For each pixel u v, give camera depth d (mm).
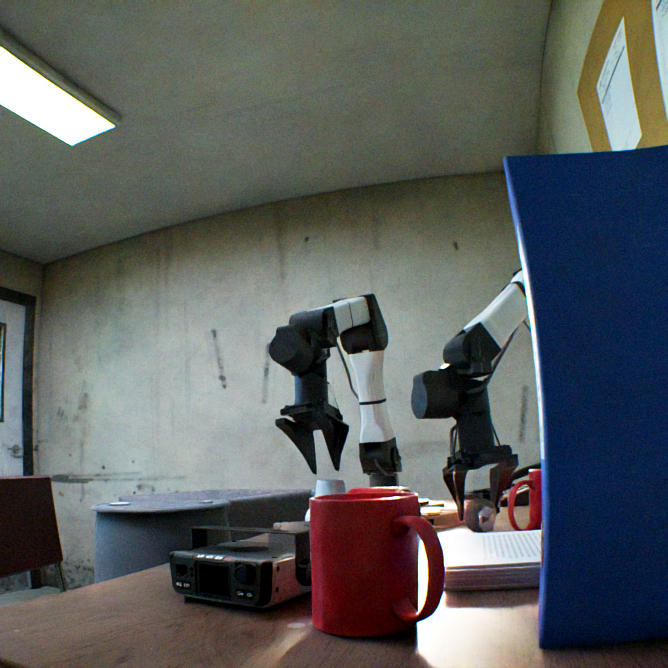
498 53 1688
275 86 2023
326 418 912
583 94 1195
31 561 1304
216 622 431
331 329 976
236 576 463
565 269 303
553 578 301
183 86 1980
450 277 2817
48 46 1584
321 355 958
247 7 1508
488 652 313
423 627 385
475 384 824
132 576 623
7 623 399
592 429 295
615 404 289
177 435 3411
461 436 828
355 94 2079
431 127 2317
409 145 2512
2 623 398
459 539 641
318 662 329
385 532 378
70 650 347
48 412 3840
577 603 293
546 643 299
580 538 296
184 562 508
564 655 281
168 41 1664
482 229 2748
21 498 1318
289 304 3162
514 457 774
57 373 3819
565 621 296
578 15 1207
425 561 647
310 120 2308
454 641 344
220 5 1490
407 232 2910
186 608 477
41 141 2246
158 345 3488
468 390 807
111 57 1713
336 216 3069
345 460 3012
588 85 1135
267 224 3232
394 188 2940
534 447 2630
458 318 2799
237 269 3296
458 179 2796
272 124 2340
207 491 2983
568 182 300
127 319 3592
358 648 351
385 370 2943
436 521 948
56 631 390
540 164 307
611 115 1012
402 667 308
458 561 505
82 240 3578
